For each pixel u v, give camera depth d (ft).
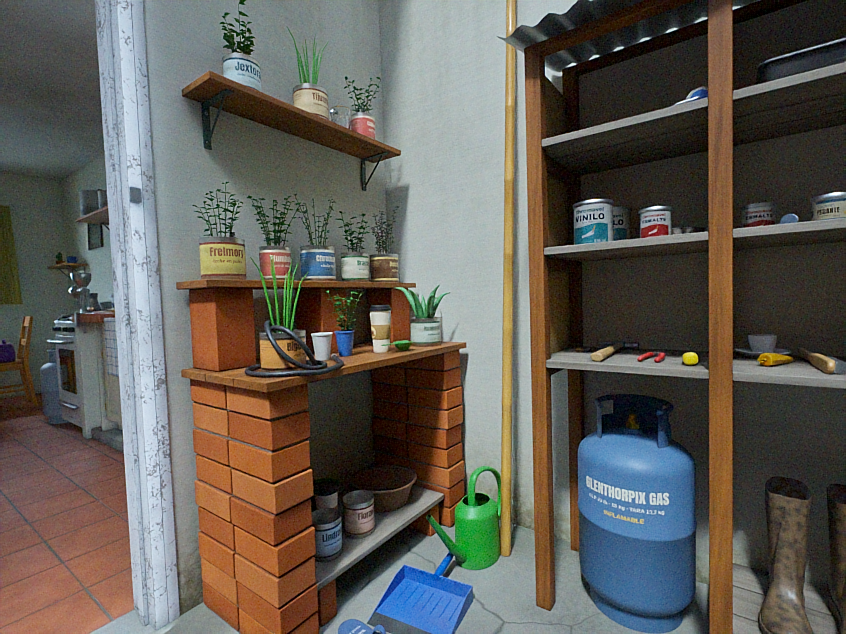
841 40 2.782
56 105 10.246
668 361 3.663
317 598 3.767
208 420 3.998
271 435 3.409
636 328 4.597
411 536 5.393
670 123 3.402
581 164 4.408
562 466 5.168
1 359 12.995
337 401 5.793
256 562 3.612
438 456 5.587
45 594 4.516
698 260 4.229
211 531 4.057
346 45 5.931
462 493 5.795
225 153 4.511
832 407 3.707
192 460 4.234
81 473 7.819
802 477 3.851
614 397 4.351
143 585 4.005
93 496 6.852
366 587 4.462
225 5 4.512
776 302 3.892
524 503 5.493
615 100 4.596
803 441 3.834
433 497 5.458
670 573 3.616
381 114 6.524
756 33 3.871
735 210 4.033
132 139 3.799
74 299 15.939
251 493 3.611
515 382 5.475
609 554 3.787
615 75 4.583
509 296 4.964
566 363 3.822
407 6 6.157
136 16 3.825
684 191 4.267
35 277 15.538
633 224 4.558
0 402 14.198
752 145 3.932
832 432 3.716
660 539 3.591
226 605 3.984
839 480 3.706
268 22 4.931
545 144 3.825
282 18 5.085
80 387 9.942
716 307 3.127
